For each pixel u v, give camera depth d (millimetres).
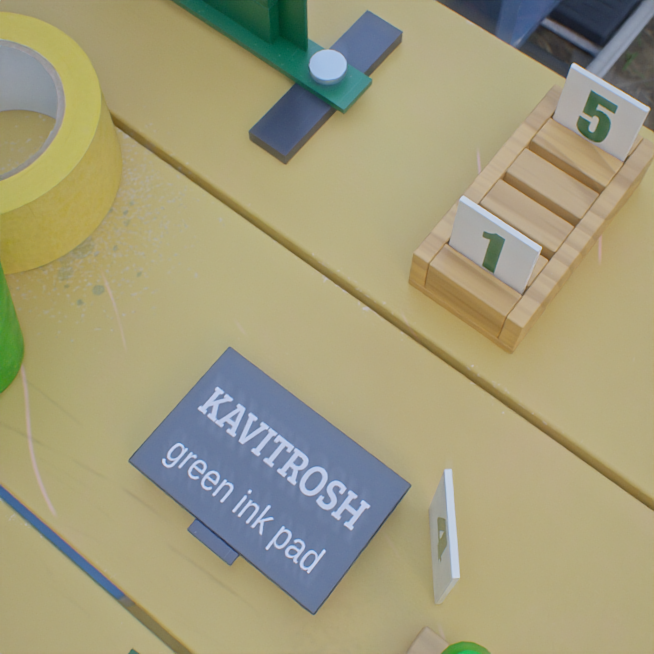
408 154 489
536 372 440
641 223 473
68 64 447
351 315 451
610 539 409
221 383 420
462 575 402
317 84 491
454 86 506
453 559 345
